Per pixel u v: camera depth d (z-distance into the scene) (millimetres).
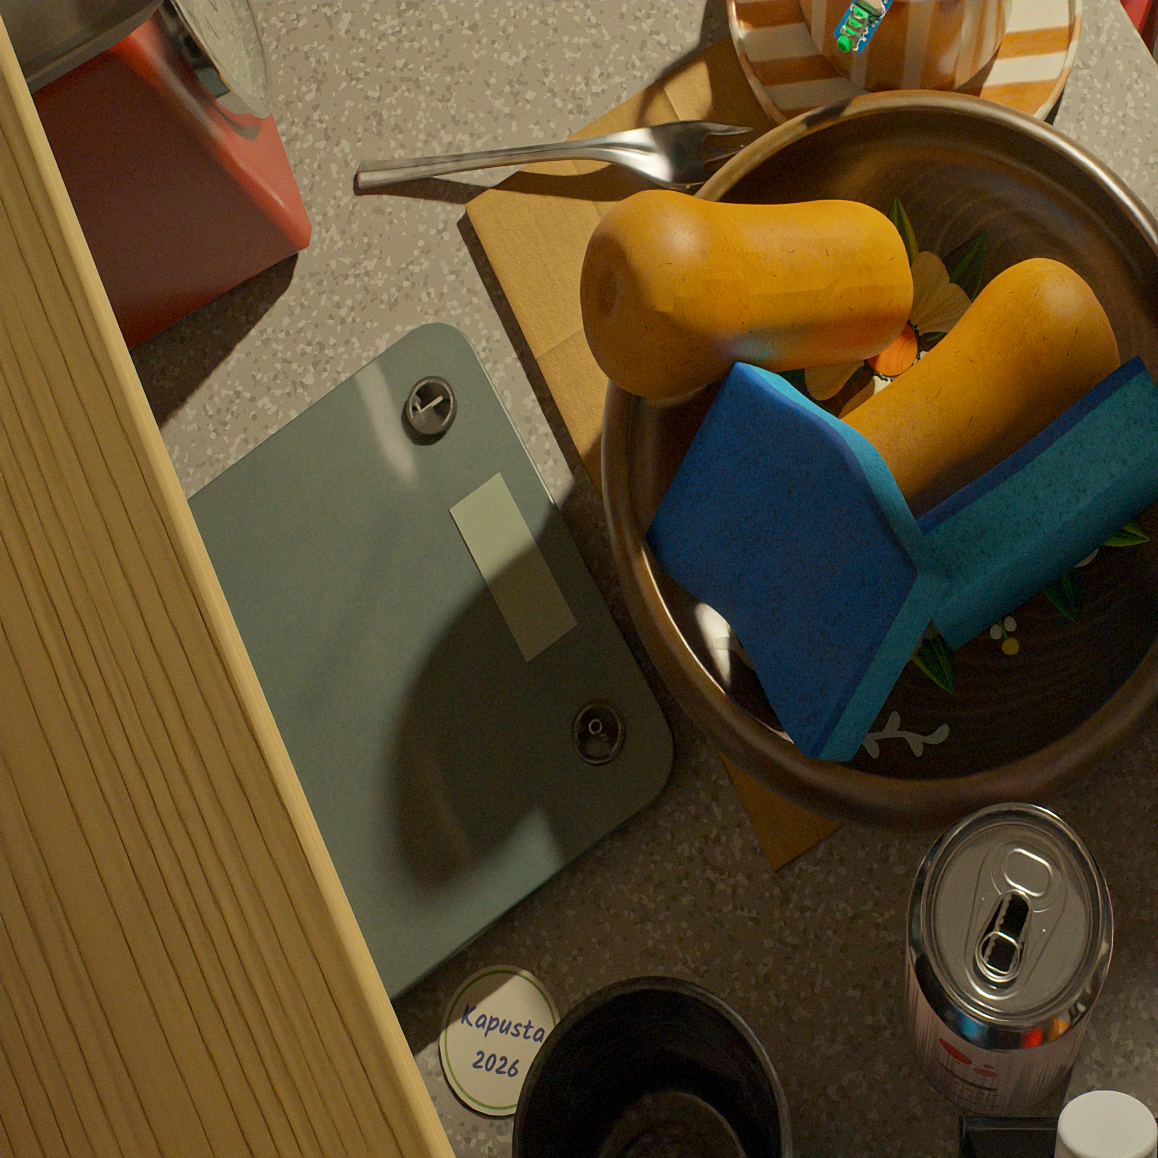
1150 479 830
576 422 919
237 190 886
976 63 929
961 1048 759
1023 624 872
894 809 813
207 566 362
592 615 881
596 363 925
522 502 895
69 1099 334
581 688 874
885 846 869
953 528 812
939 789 810
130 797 346
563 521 892
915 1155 838
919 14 886
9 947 341
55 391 365
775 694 809
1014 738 853
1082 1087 840
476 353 914
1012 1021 734
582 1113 823
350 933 340
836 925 862
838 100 942
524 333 931
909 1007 803
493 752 869
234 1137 331
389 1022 336
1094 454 807
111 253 874
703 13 970
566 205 945
